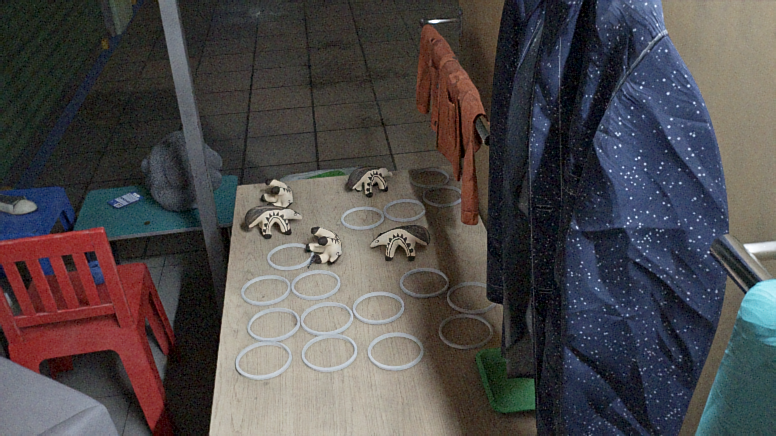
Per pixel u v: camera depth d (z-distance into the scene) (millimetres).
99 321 2337
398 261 1978
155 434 2472
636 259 827
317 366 1645
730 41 798
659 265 816
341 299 1848
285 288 1898
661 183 778
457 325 1742
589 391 924
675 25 914
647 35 733
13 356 2275
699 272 784
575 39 868
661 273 818
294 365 1651
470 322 1749
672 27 922
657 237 805
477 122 1543
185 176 2857
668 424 892
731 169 821
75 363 2844
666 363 855
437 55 1893
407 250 1957
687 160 751
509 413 1501
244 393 1584
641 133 765
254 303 1841
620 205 807
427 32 2058
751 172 783
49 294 2183
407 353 1668
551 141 946
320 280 1921
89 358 2865
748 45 766
